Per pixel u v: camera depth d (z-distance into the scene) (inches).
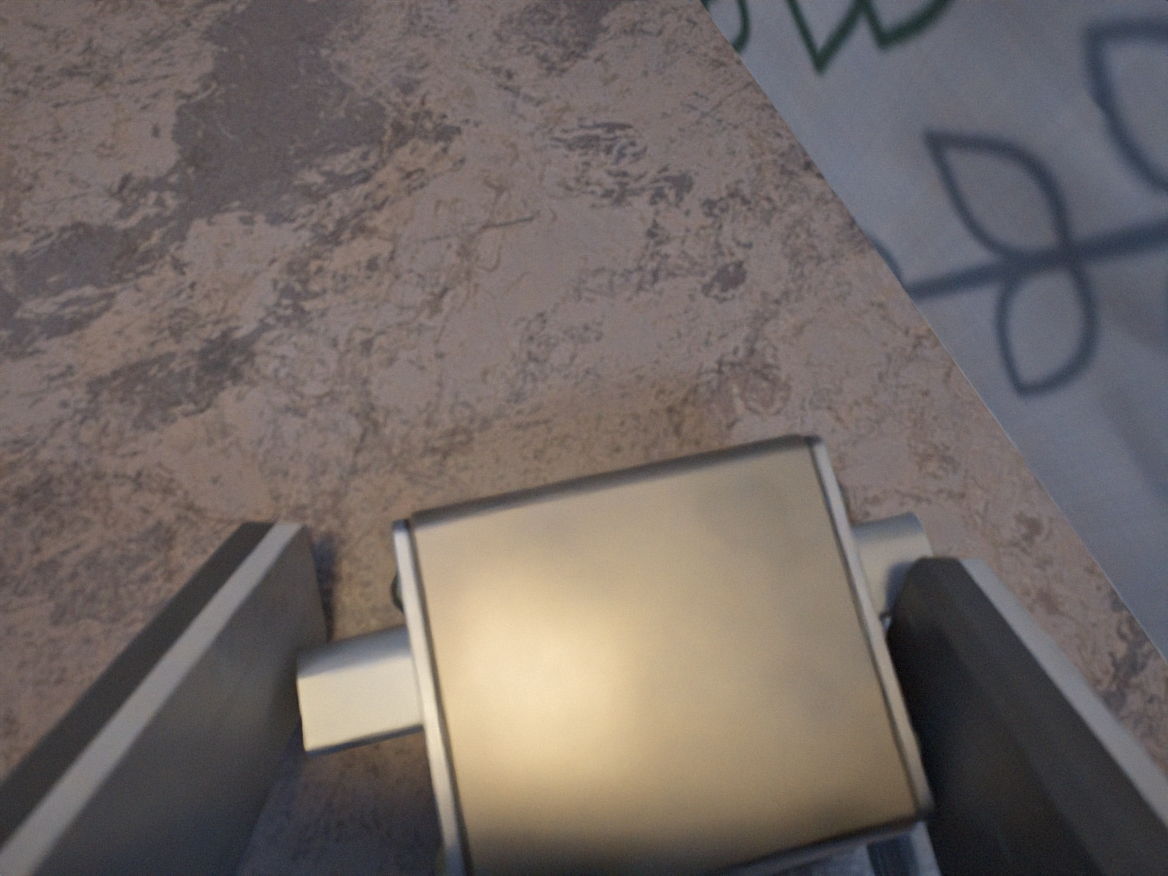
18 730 3.92
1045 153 3.61
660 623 3.19
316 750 3.43
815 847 3.03
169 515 4.25
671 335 4.77
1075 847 2.27
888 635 3.77
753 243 4.98
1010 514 4.67
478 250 4.81
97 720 2.40
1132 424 3.92
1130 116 3.17
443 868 2.95
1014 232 3.99
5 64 4.85
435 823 3.98
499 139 5.02
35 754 2.26
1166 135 3.08
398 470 4.42
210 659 2.78
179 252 4.64
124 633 4.08
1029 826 2.50
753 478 3.38
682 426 4.63
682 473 3.36
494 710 3.05
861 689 3.19
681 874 2.96
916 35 3.93
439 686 3.06
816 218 5.07
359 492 4.37
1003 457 4.76
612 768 3.04
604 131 5.10
